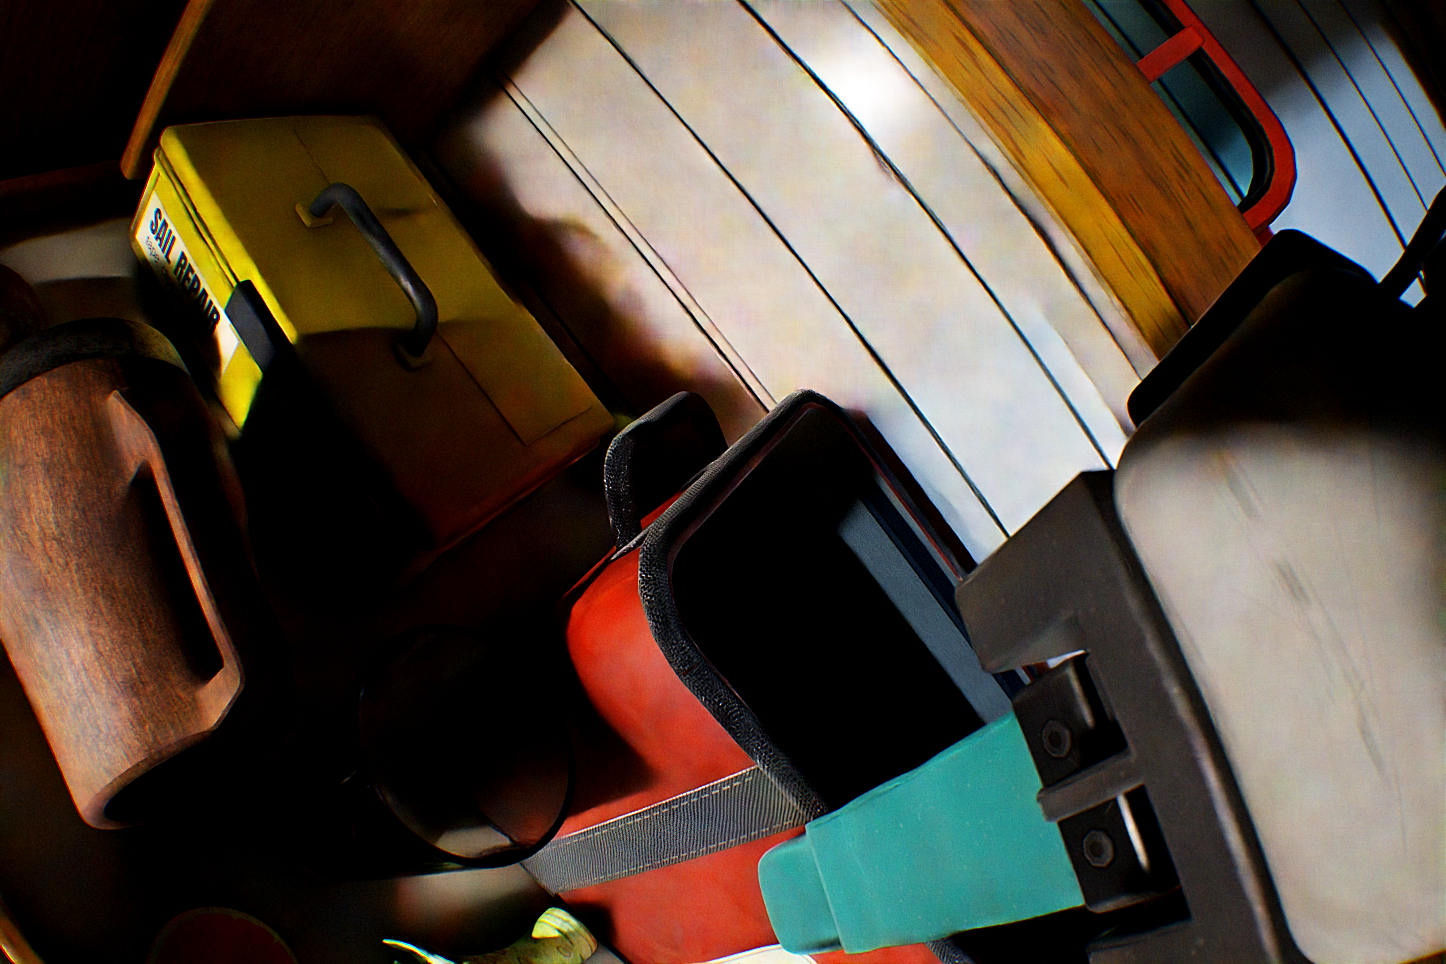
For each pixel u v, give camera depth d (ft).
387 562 1.257
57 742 0.635
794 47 1.620
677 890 1.127
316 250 1.287
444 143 2.007
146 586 0.703
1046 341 1.677
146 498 0.729
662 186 1.853
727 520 1.830
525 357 1.586
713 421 1.489
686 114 1.764
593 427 1.644
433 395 1.341
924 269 1.717
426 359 1.350
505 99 1.899
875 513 1.705
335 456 1.212
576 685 1.010
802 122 1.683
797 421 1.511
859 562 1.765
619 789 1.063
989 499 1.859
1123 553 0.187
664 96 1.764
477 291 1.579
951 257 1.685
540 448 1.485
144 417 0.690
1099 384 1.667
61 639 0.636
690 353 1.992
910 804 0.338
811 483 1.737
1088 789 0.191
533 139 1.917
